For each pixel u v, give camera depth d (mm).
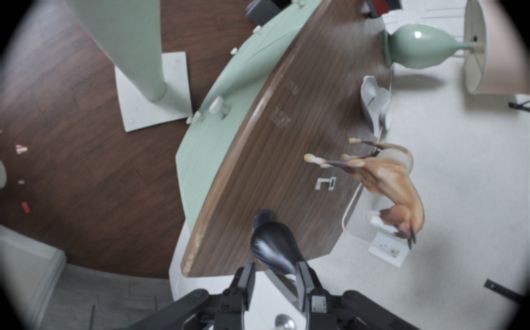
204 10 581
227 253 160
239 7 683
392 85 449
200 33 639
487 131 155
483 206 146
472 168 190
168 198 845
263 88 143
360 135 296
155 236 836
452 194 227
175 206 887
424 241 253
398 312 215
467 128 211
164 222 861
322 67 165
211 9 600
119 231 667
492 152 141
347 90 217
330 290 385
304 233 258
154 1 102
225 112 255
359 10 186
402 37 236
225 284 434
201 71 740
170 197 852
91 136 471
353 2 168
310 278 81
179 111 738
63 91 293
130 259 735
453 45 141
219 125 269
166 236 889
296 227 233
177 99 709
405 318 192
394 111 427
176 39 579
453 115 251
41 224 285
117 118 543
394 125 418
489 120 147
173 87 672
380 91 271
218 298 65
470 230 161
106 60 397
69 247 425
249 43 537
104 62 394
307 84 158
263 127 141
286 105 149
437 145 289
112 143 559
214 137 262
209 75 777
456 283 139
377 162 131
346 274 376
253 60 308
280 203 189
